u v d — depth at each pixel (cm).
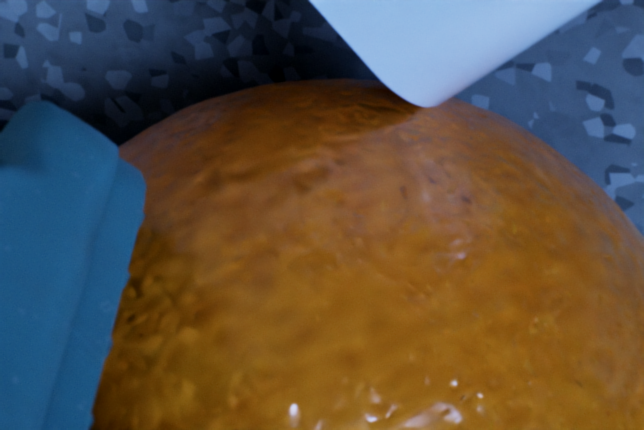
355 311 12.8
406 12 13.9
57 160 11.7
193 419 12.7
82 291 10.8
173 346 12.9
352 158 13.8
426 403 12.6
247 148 14.0
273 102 14.7
